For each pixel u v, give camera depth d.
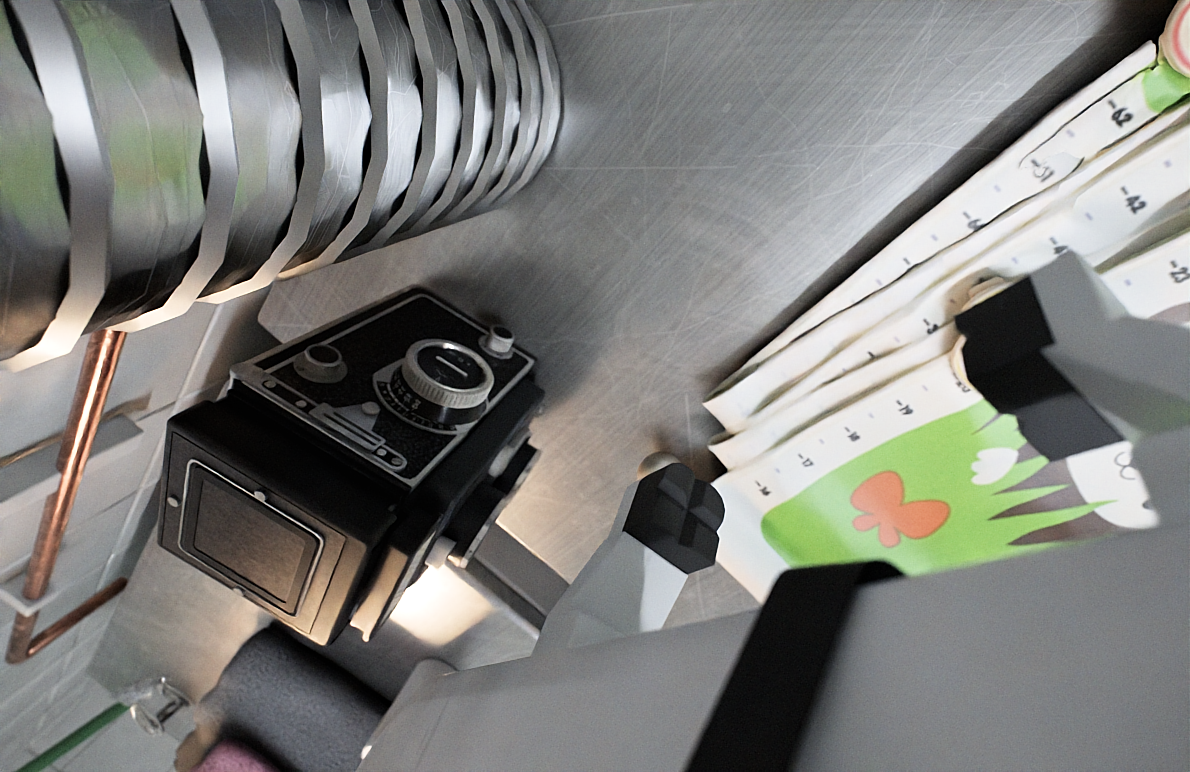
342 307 0.323
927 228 0.217
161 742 1.166
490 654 0.436
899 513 0.276
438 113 0.153
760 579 0.299
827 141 0.222
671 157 0.240
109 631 0.602
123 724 1.147
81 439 0.342
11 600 0.459
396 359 0.243
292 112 0.107
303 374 0.210
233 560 0.200
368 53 0.122
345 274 0.313
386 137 0.132
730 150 0.233
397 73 0.134
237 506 0.184
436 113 0.148
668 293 0.268
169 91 0.084
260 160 0.104
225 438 0.179
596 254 0.268
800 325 0.249
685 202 0.247
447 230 0.284
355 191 0.135
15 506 0.347
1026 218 0.207
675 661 0.062
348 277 0.313
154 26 0.081
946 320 0.230
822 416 0.261
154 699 0.652
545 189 0.261
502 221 0.274
